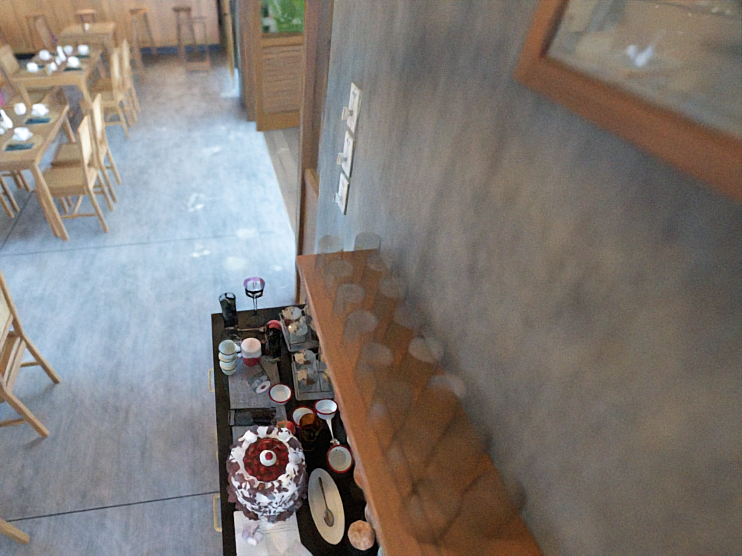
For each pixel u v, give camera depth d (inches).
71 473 84.57
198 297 121.69
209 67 284.83
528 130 22.42
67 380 101.08
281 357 59.28
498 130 24.79
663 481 17.16
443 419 31.32
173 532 76.44
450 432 30.56
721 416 14.82
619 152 17.50
